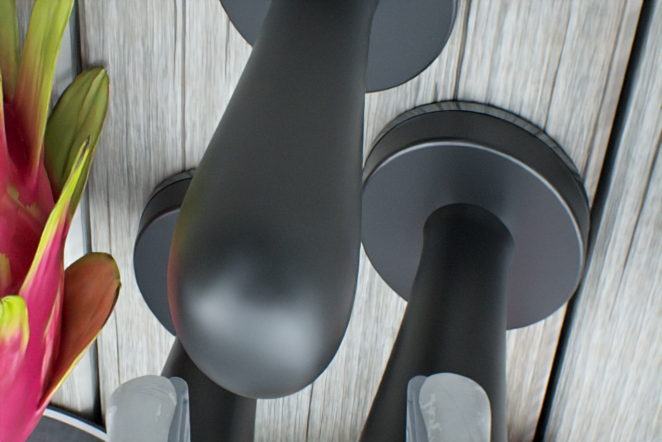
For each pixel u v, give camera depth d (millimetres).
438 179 392
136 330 486
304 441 499
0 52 421
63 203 378
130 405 266
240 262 306
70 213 421
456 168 388
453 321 376
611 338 428
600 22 361
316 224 310
